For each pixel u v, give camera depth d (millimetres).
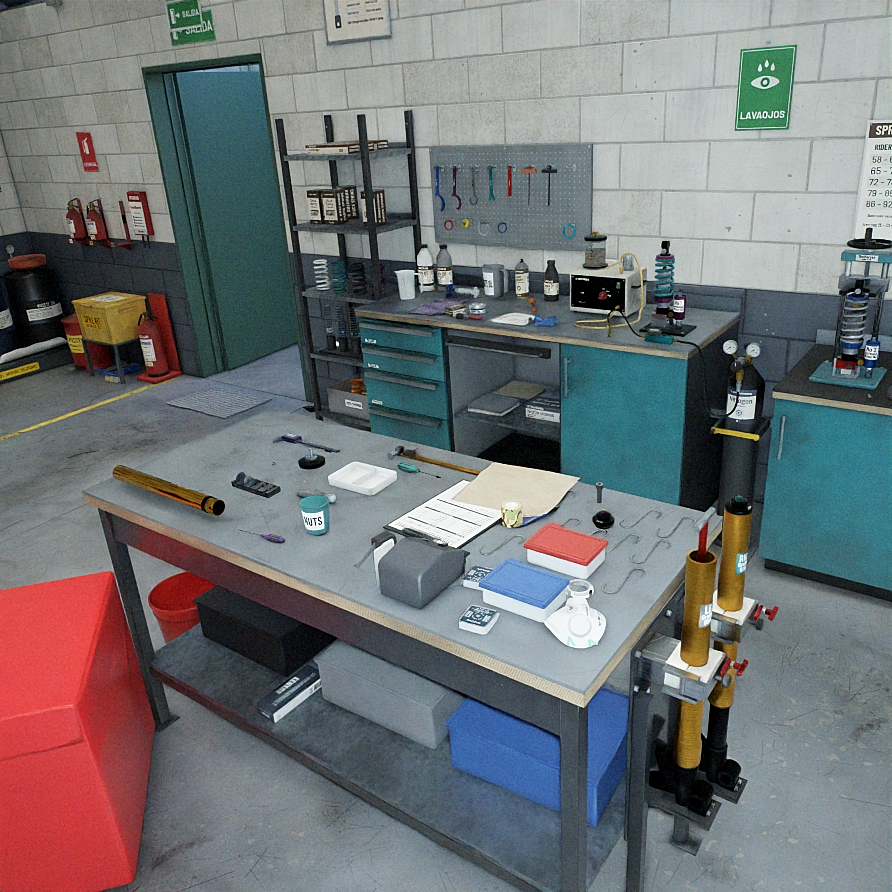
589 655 1496
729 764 1879
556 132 3691
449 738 2026
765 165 3222
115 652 2252
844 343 2859
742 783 1897
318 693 2347
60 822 1955
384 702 2158
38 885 2010
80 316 6035
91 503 2291
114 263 6185
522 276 3903
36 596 2270
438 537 1920
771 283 3372
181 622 2807
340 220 4288
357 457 2395
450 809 1936
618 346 3188
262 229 6218
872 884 1964
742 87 3164
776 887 1972
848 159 3044
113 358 6676
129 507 2179
